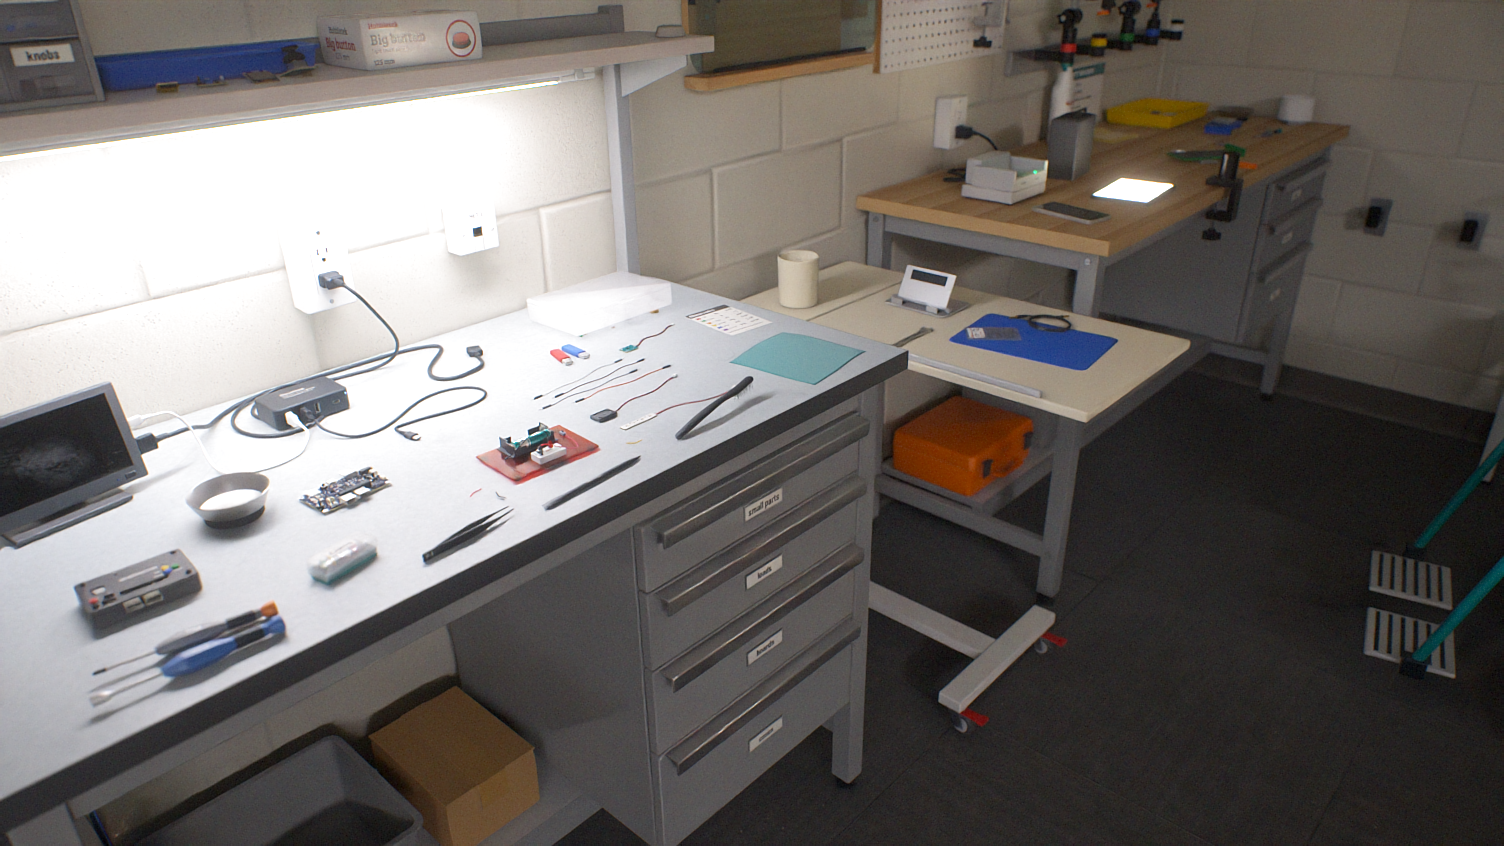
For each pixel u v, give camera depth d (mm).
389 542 1057
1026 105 2768
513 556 1052
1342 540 2602
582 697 1485
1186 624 2301
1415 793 1847
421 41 1257
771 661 1539
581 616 1407
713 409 1304
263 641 912
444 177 1536
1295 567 2497
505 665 1628
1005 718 2038
